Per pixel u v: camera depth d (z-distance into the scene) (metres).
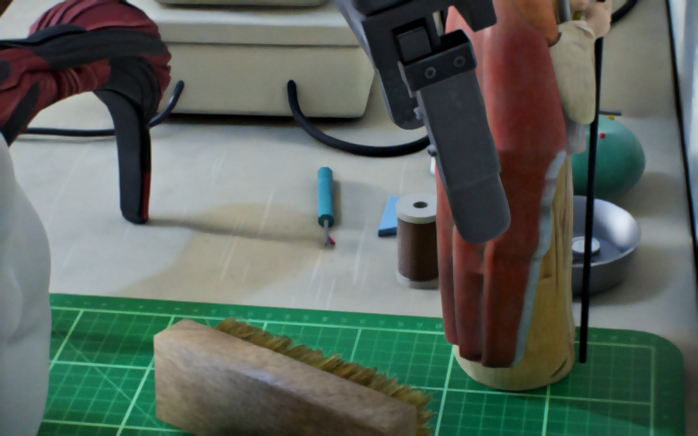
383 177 1.063
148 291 0.953
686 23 1.131
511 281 0.812
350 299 0.940
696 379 0.864
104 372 0.877
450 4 0.601
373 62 0.605
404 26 0.606
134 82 0.953
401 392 0.786
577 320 0.915
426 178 1.061
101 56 0.922
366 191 1.048
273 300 0.941
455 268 0.828
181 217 1.026
